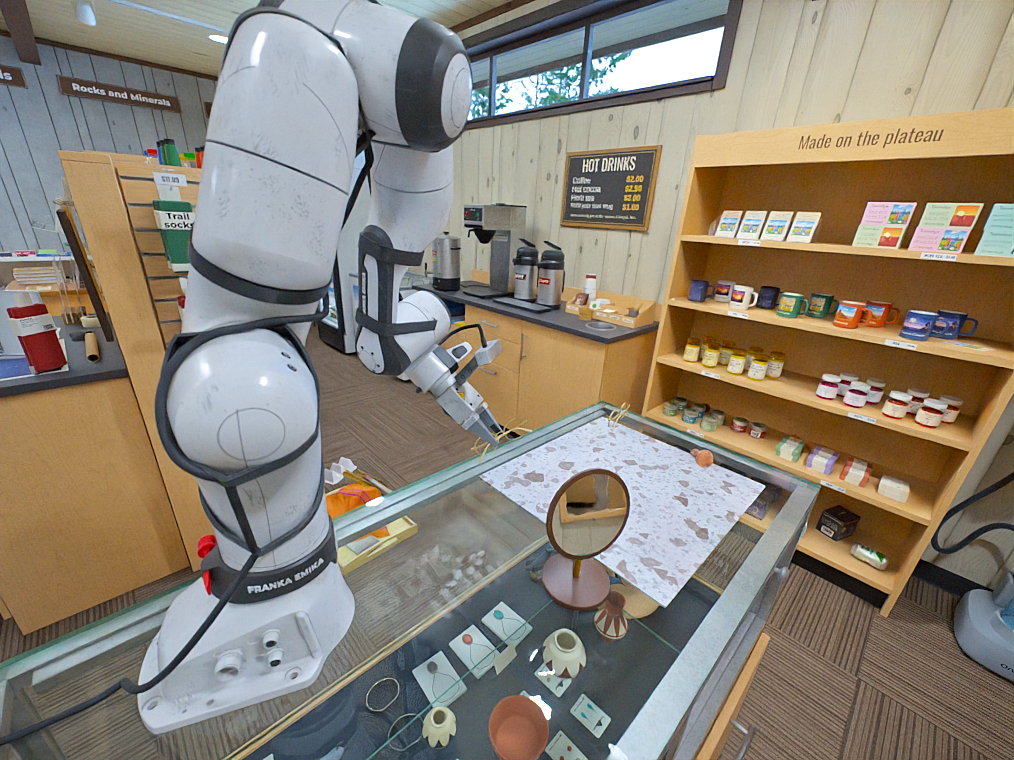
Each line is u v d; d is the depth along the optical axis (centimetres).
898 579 164.6
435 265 301.6
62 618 151.8
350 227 397.9
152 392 145.3
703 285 197.1
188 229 131.4
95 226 123.5
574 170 267.6
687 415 216.6
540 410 257.2
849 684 143.8
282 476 37.7
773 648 154.8
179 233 130.3
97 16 330.6
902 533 188.7
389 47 35.8
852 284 181.2
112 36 370.7
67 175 116.7
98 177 120.9
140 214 133.5
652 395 227.5
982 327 156.9
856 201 174.1
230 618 43.1
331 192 35.0
